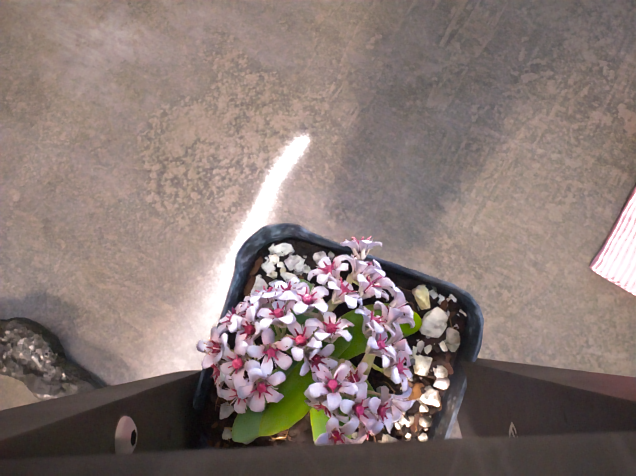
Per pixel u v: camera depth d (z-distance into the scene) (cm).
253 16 26.6
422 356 12.6
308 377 11.9
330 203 24.1
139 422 8.5
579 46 26.1
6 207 24.1
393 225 23.9
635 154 24.7
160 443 9.5
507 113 25.3
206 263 23.5
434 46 26.2
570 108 25.3
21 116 25.2
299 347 11.2
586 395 6.5
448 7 26.7
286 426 11.6
